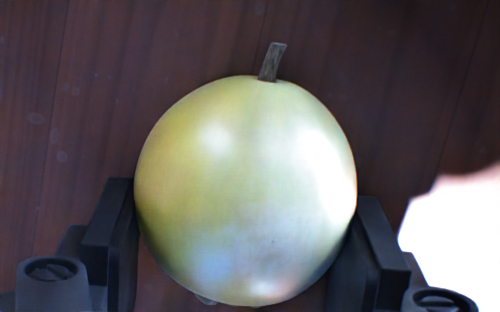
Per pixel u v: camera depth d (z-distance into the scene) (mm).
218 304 200
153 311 204
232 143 146
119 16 185
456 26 171
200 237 150
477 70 173
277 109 149
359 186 185
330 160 150
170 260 159
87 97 192
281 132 147
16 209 204
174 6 182
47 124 196
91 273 145
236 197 145
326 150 149
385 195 184
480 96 174
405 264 141
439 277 187
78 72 191
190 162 150
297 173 146
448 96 176
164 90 188
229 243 148
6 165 201
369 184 184
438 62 174
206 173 147
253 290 155
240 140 146
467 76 174
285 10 177
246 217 146
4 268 209
